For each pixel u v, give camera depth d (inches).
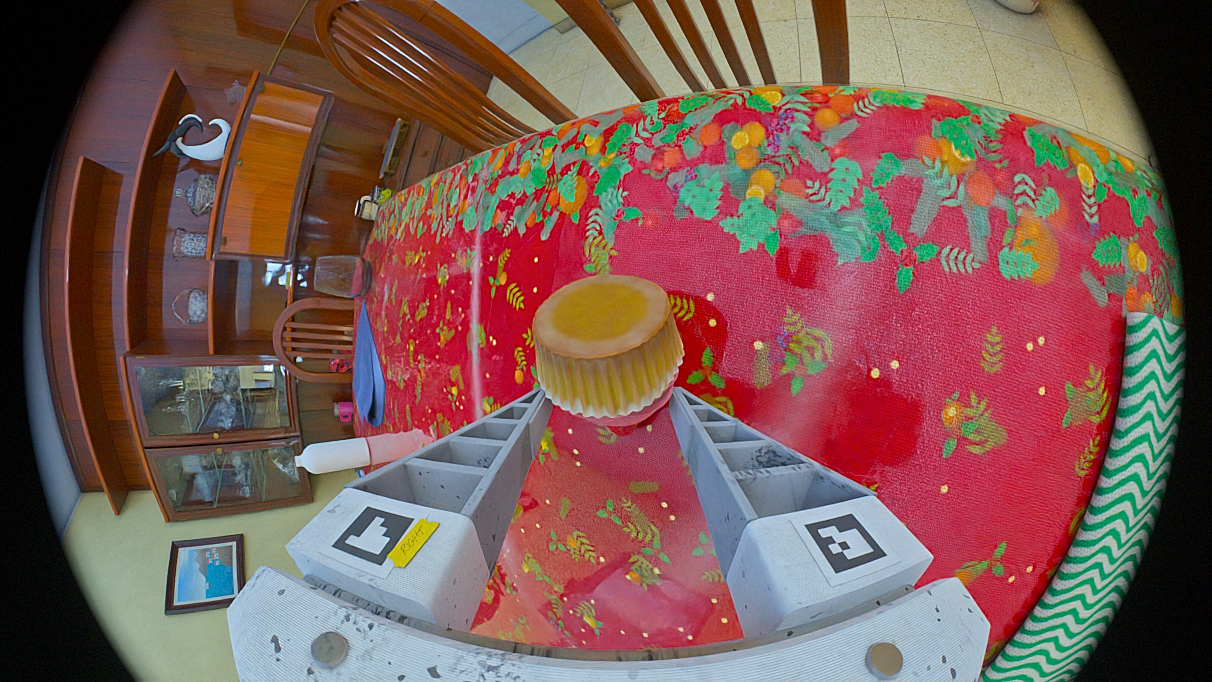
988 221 2.49
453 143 56.49
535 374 8.74
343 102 44.93
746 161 5.09
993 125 2.01
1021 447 2.09
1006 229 2.28
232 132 23.39
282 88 27.66
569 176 8.01
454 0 44.52
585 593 7.60
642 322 4.36
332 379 36.33
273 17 22.38
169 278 24.64
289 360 31.49
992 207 2.39
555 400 4.75
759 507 2.82
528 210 9.09
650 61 39.48
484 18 52.17
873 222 3.82
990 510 2.29
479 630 12.63
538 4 43.94
